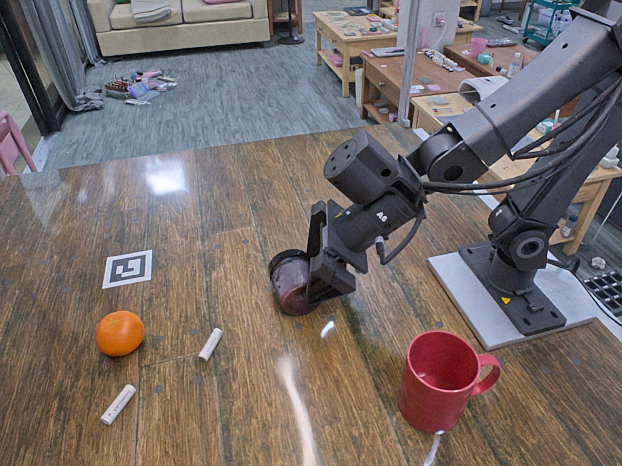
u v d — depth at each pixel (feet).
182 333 2.032
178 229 2.651
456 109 6.795
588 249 6.351
